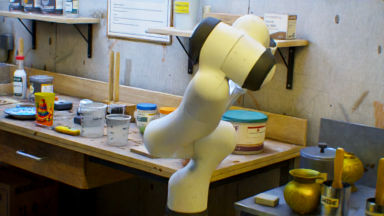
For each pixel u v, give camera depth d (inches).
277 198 86.50
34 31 144.68
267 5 106.79
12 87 134.46
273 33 99.91
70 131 102.11
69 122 111.45
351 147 98.11
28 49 147.18
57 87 139.18
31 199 127.27
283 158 99.21
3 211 124.61
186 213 72.74
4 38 149.92
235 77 63.38
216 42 62.76
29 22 145.96
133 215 131.50
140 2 123.91
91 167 100.81
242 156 94.71
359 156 97.45
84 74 136.31
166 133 70.32
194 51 63.85
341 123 98.73
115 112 109.98
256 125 95.12
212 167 72.91
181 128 68.63
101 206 137.25
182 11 109.64
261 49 63.39
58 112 119.31
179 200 72.81
